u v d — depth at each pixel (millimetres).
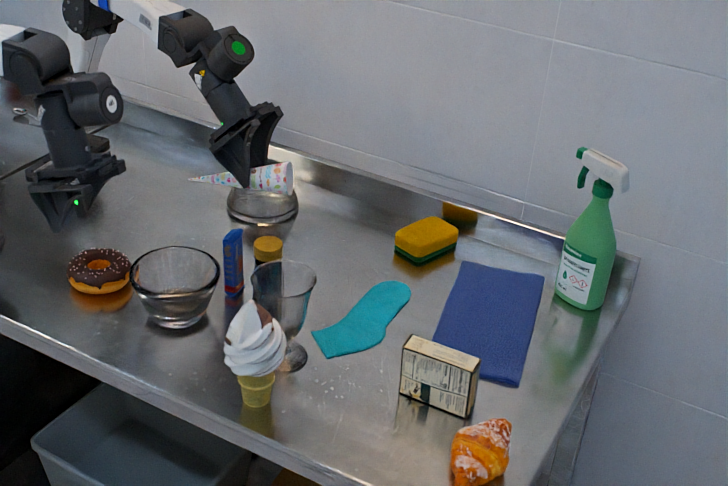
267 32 1798
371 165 1820
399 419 1276
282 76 1828
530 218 1697
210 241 1634
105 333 1394
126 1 1497
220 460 2061
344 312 1480
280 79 1834
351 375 1349
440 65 1645
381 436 1246
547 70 1550
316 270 1577
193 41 1441
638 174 1555
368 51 1705
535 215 1689
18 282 1491
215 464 2064
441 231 1648
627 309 1684
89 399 2038
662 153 1517
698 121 1465
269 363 1208
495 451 1181
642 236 1603
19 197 1720
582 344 1449
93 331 1396
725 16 1374
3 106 2052
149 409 2128
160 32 1455
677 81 1452
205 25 1460
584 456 1890
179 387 1302
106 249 1517
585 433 1862
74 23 1581
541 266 1636
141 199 1743
